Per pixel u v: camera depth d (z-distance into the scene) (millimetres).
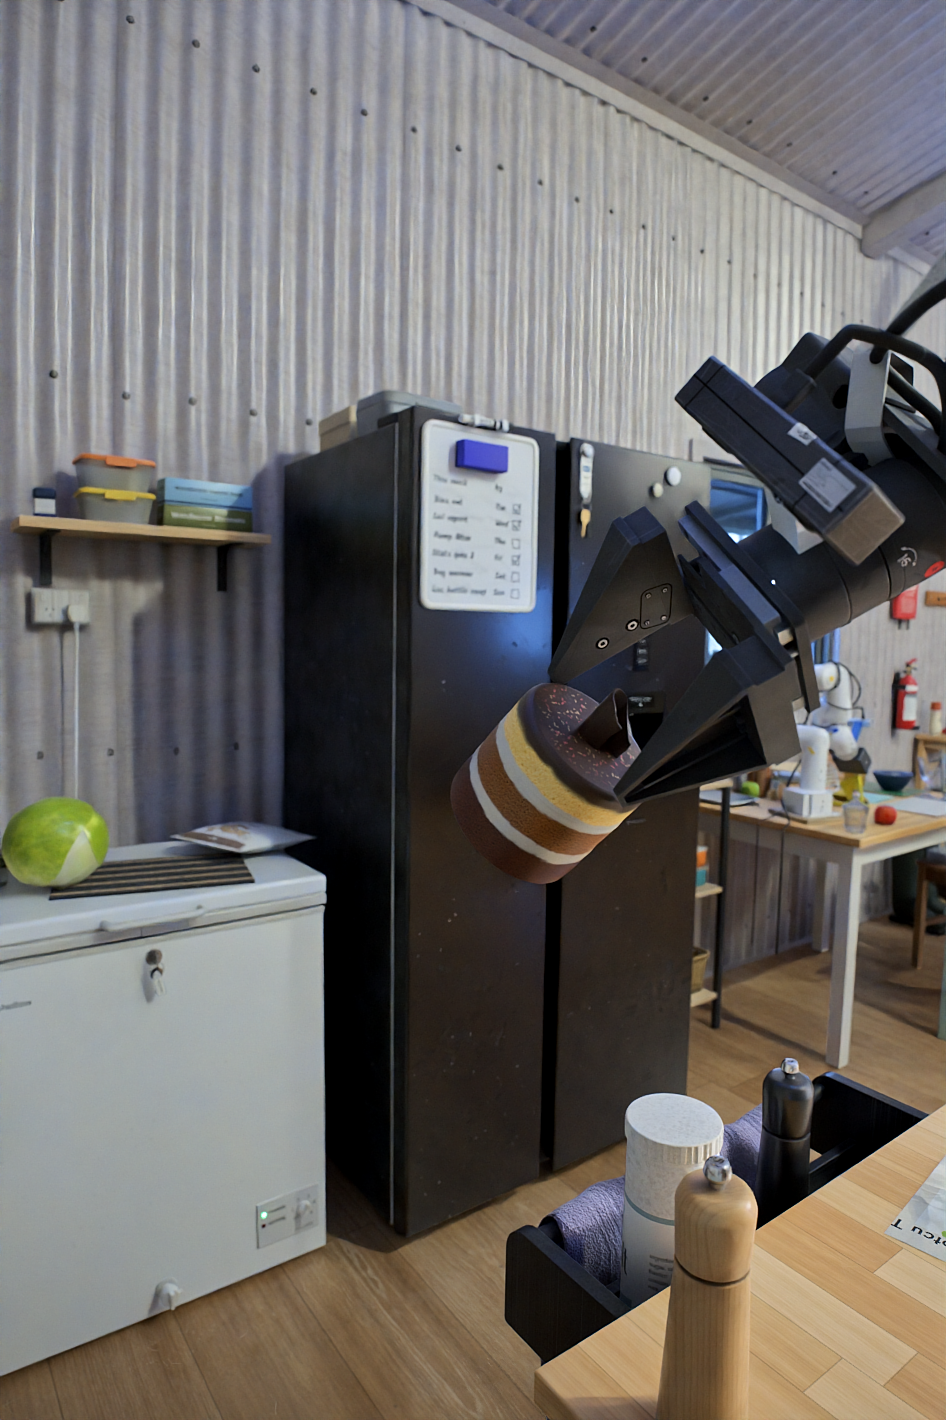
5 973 1390
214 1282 1644
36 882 1516
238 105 2036
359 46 2197
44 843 1486
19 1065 1411
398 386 2355
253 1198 1682
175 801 2081
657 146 2854
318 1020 1741
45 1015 1431
